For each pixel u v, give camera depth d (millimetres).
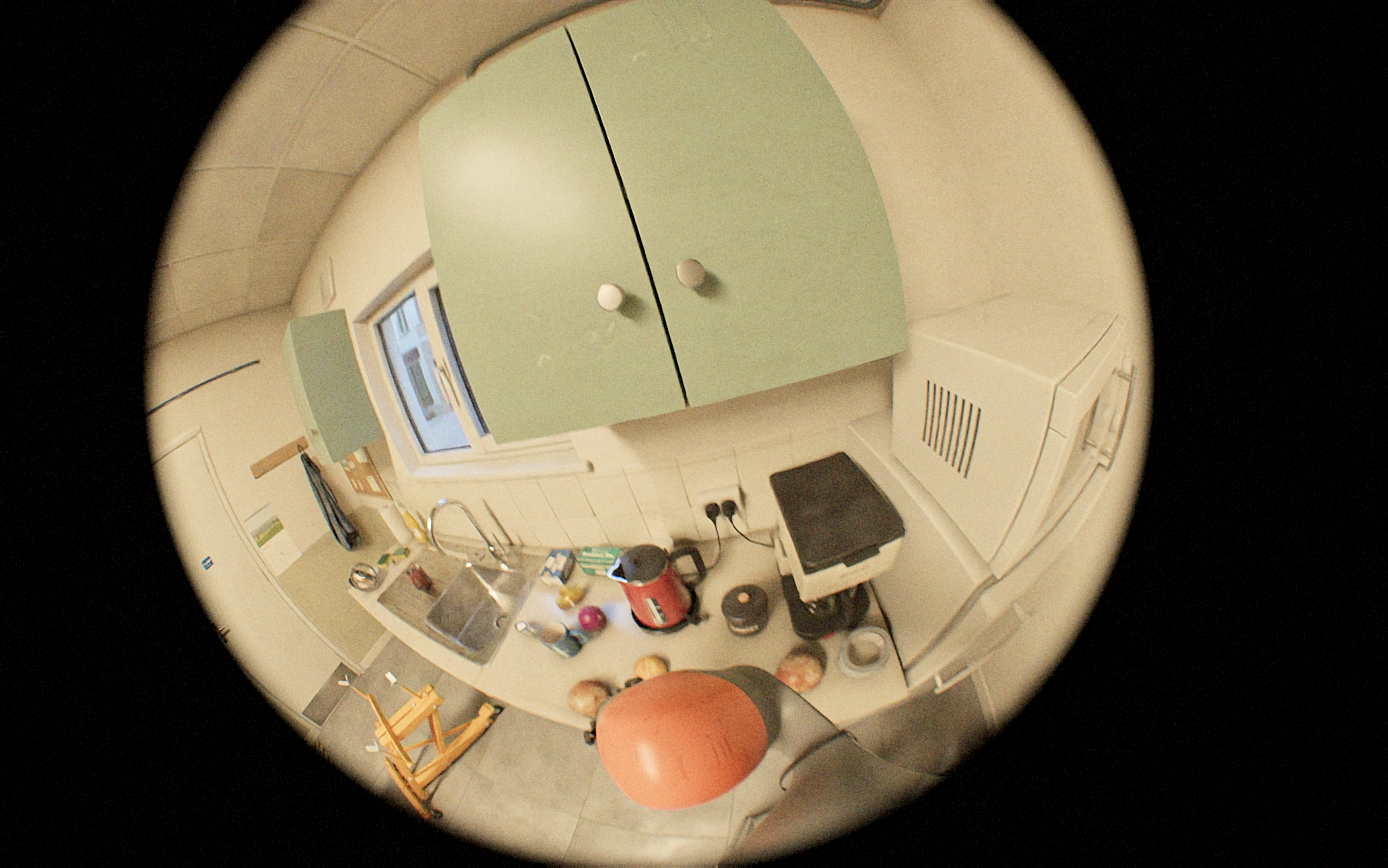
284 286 803
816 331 305
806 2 280
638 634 531
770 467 705
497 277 348
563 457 842
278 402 850
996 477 151
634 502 802
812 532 373
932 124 347
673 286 319
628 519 826
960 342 222
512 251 335
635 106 261
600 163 289
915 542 299
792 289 297
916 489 332
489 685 365
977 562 149
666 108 257
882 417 564
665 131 267
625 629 552
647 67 239
